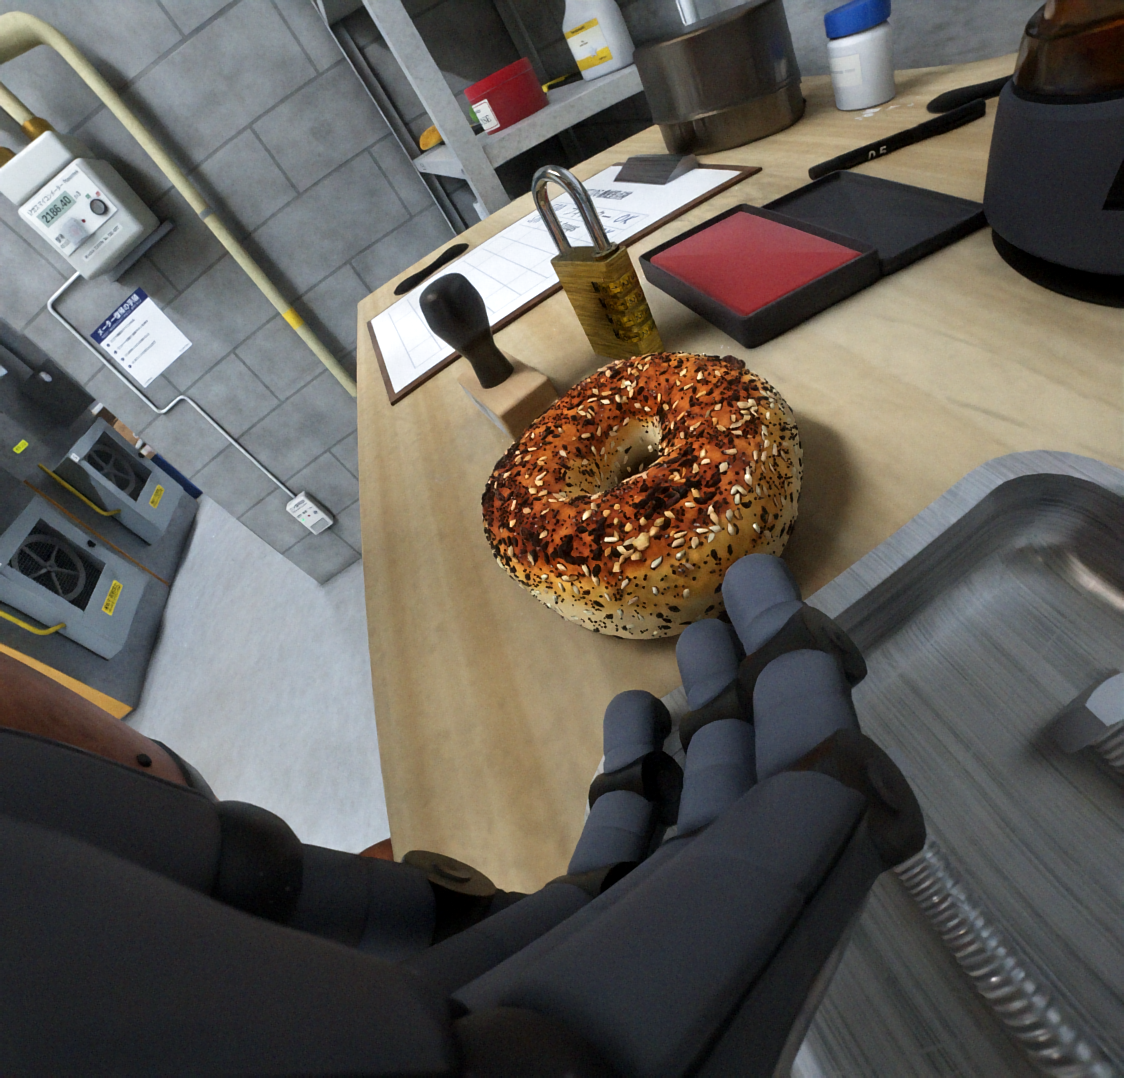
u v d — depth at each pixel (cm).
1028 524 10.0
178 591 240.5
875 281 19.2
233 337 120.9
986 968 5.9
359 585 168.8
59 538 190.1
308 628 167.0
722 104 34.8
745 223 24.6
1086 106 11.1
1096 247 12.3
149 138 83.4
